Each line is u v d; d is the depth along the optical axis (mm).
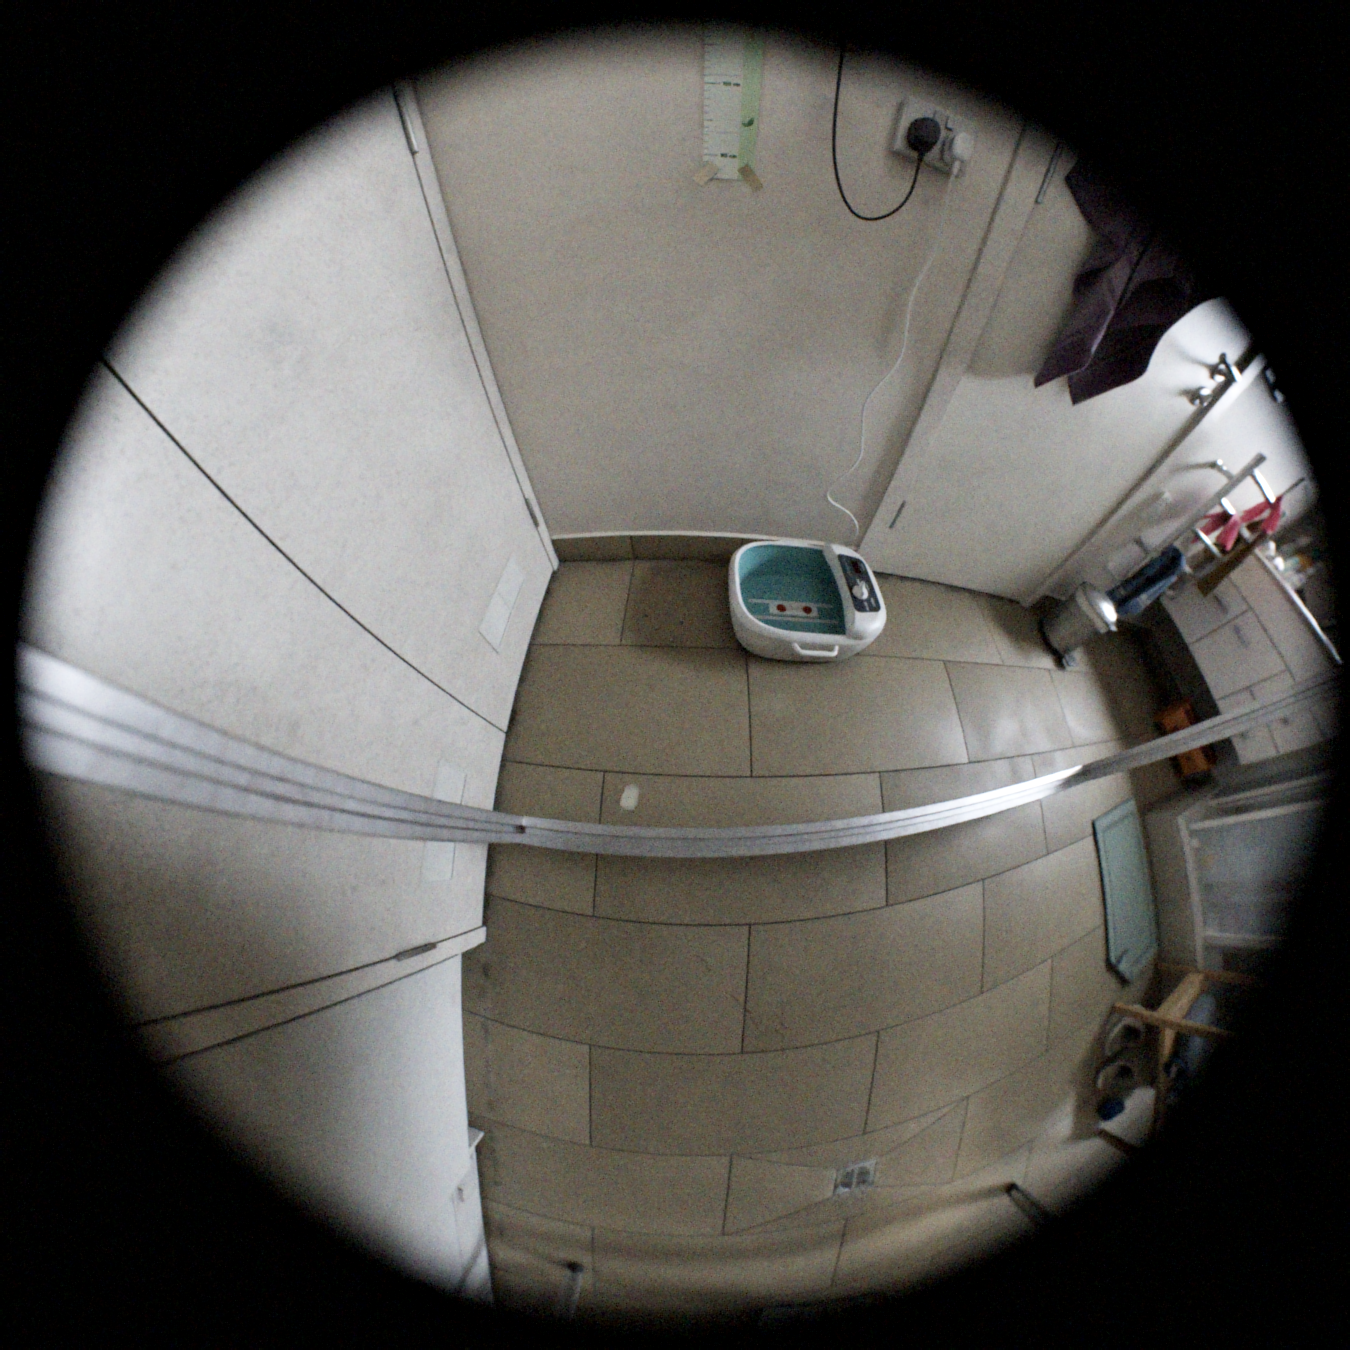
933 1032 342
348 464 217
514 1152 218
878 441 529
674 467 657
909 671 751
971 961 409
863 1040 365
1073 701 689
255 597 146
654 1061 372
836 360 395
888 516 693
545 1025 400
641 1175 214
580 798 628
